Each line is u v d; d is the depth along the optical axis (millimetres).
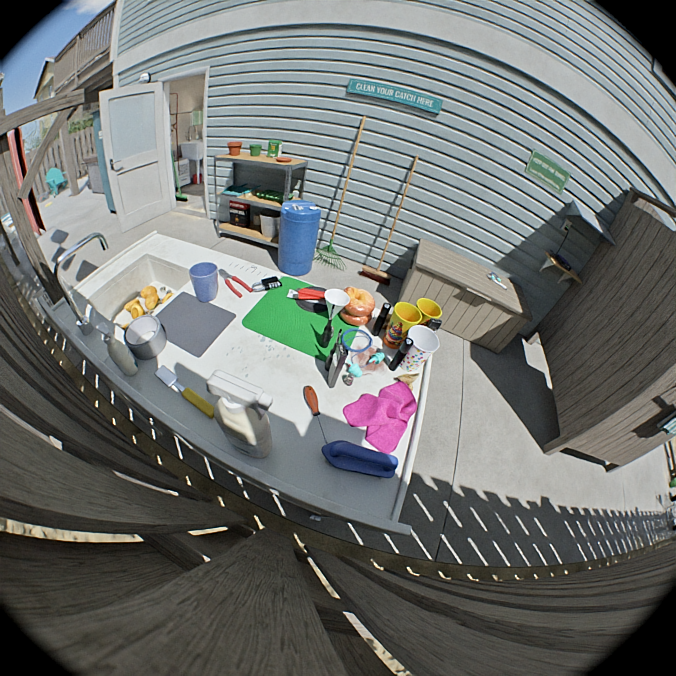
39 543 60
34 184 3230
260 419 333
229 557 255
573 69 527
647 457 1413
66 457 173
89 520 108
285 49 1278
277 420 541
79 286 671
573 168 1149
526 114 1071
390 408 564
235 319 712
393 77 1293
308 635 106
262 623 105
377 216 2283
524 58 704
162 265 882
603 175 1007
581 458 1460
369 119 1643
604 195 1108
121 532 149
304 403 581
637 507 959
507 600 280
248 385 297
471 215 1908
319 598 257
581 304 1589
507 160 1429
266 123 1899
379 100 1485
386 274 2482
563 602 159
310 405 560
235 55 1355
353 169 2028
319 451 510
